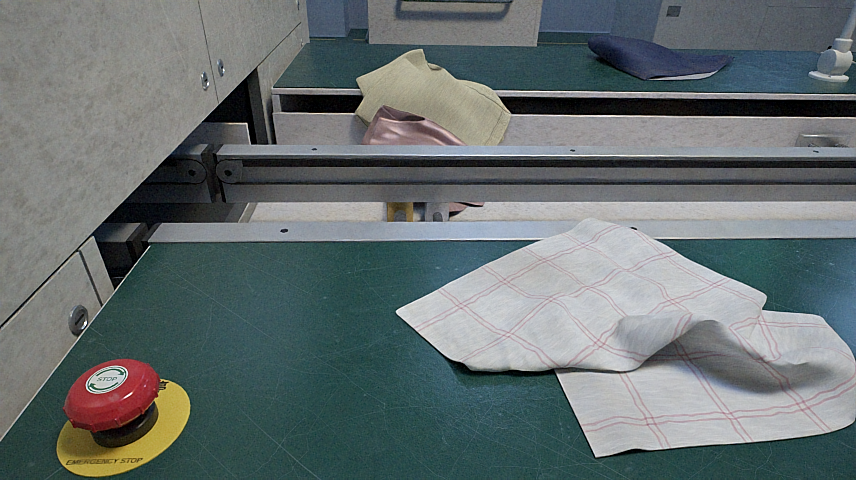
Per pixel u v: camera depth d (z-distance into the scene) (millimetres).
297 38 1072
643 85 857
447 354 304
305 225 435
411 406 273
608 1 6435
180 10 496
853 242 433
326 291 356
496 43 1969
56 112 315
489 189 603
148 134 431
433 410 271
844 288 375
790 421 270
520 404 276
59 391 276
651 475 242
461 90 795
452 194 604
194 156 562
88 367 291
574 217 699
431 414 269
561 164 586
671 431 262
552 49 1094
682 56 1049
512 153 586
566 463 246
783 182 619
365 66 920
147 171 429
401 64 799
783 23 3331
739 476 243
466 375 293
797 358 277
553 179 601
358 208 705
